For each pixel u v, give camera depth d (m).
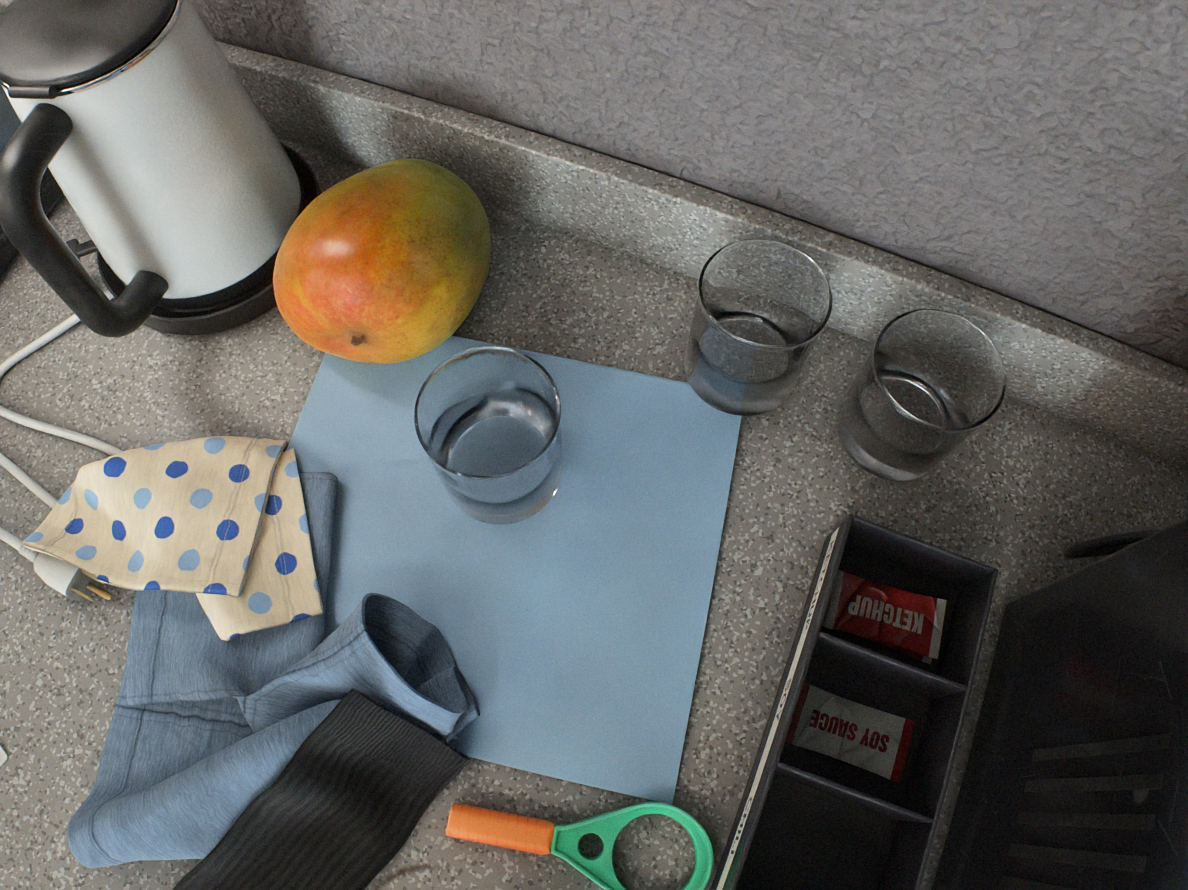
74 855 0.408
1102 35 0.332
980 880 0.374
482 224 0.524
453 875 0.439
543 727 0.469
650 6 0.424
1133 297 0.456
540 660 0.485
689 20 0.422
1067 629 0.396
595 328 0.580
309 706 0.460
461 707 0.456
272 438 0.544
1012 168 0.418
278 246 0.566
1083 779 0.325
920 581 0.506
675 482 0.531
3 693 0.471
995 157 0.417
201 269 0.530
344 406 0.551
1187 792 0.256
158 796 0.411
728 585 0.507
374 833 0.437
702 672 0.486
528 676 0.481
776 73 0.431
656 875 0.440
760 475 0.537
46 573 0.477
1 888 0.424
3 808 0.443
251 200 0.523
